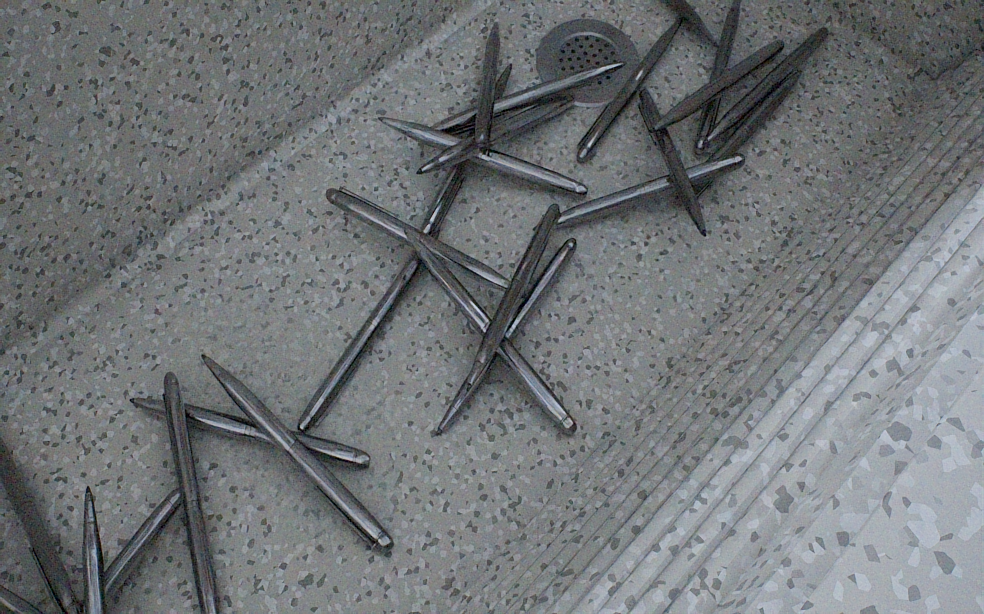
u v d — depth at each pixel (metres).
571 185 0.663
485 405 0.591
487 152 0.665
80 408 0.586
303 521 0.554
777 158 0.690
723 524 0.319
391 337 0.614
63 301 0.613
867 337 0.356
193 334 0.613
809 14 0.762
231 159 0.658
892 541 0.247
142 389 0.593
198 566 0.528
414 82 0.721
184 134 0.621
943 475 0.256
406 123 0.669
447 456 0.574
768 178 0.681
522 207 0.665
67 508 0.555
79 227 0.597
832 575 0.243
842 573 0.243
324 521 0.554
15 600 0.503
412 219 0.659
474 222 0.659
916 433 0.298
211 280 0.633
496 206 0.666
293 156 0.685
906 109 0.714
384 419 0.586
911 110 0.671
